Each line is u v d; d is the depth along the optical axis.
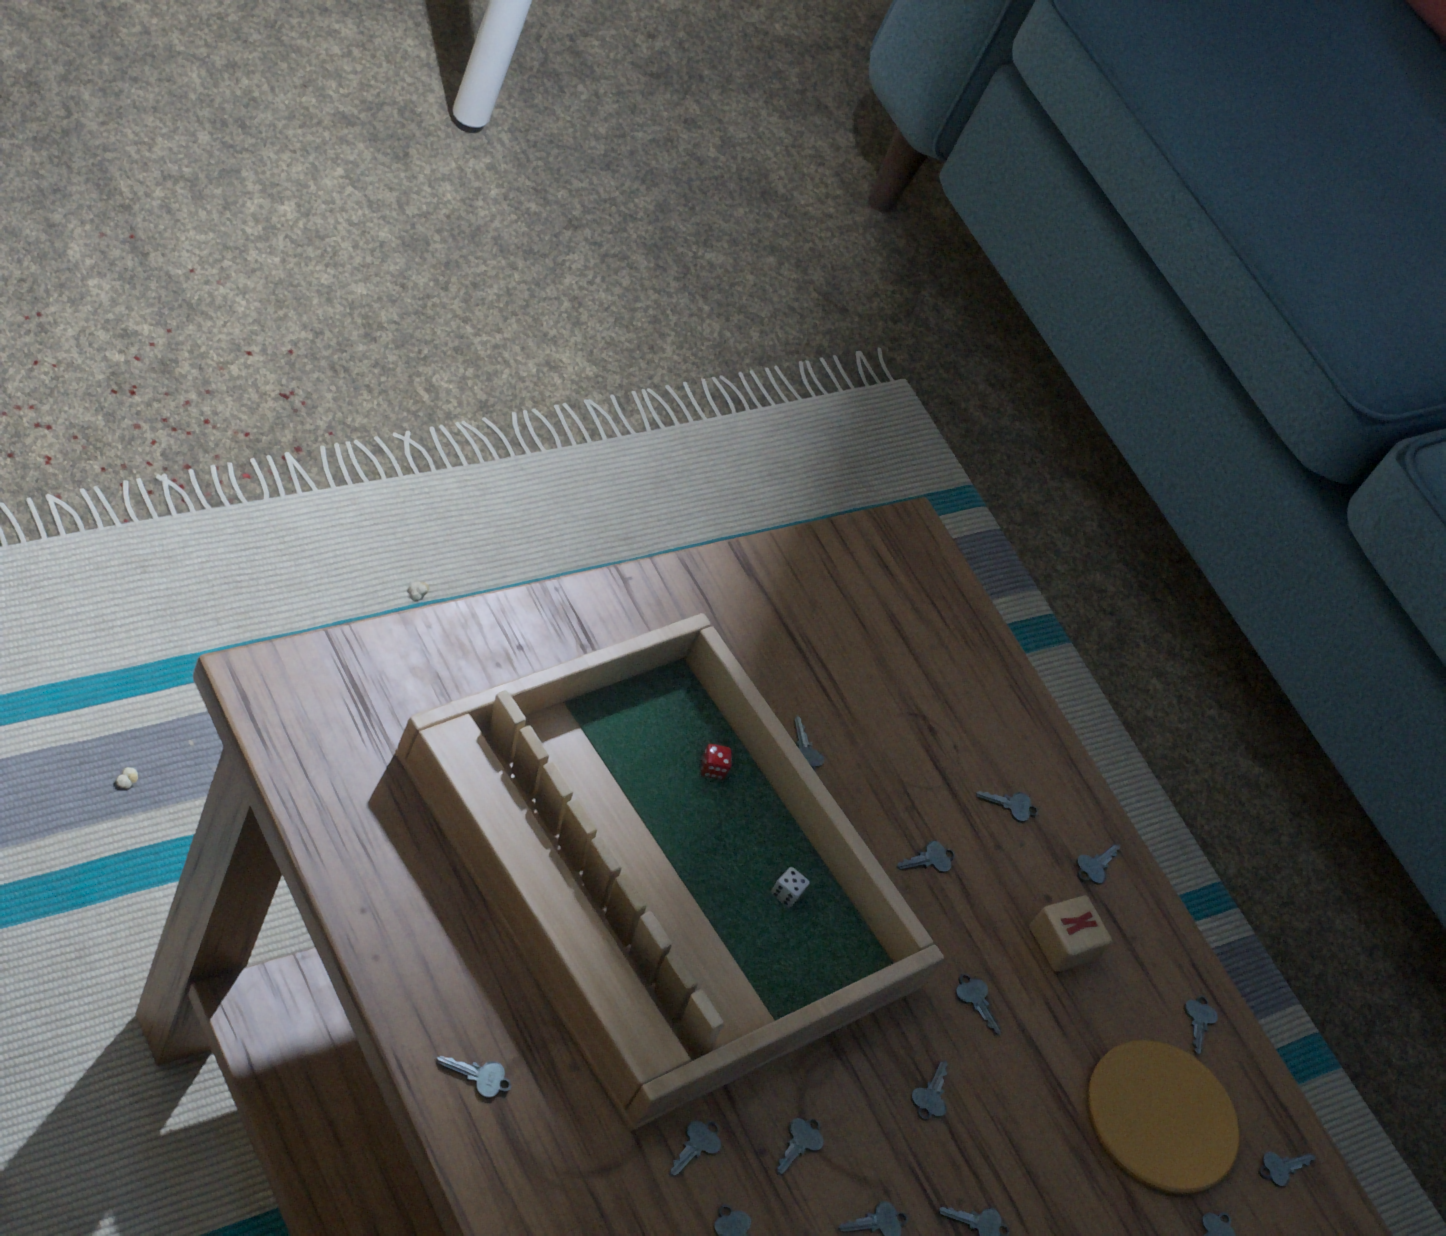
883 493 2.387
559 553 2.206
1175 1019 1.575
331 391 2.235
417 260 2.368
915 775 1.622
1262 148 2.195
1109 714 2.315
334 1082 1.688
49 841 1.870
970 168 2.422
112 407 2.141
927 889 1.570
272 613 2.063
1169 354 2.243
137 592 2.030
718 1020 1.387
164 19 2.447
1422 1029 2.221
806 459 2.379
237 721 1.472
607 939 1.420
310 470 2.173
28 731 1.920
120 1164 1.741
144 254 2.257
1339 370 2.067
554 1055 1.411
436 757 1.455
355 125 2.450
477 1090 1.380
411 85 2.512
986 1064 1.507
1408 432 2.067
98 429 2.122
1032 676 1.709
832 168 2.658
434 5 2.597
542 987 1.430
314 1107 1.673
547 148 2.524
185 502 2.107
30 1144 1.728
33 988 1.797
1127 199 2.205
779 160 2.636
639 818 1.519
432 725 1.469
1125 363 2.294
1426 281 2.157
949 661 1.692
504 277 2.394
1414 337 2.101
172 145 2.349
